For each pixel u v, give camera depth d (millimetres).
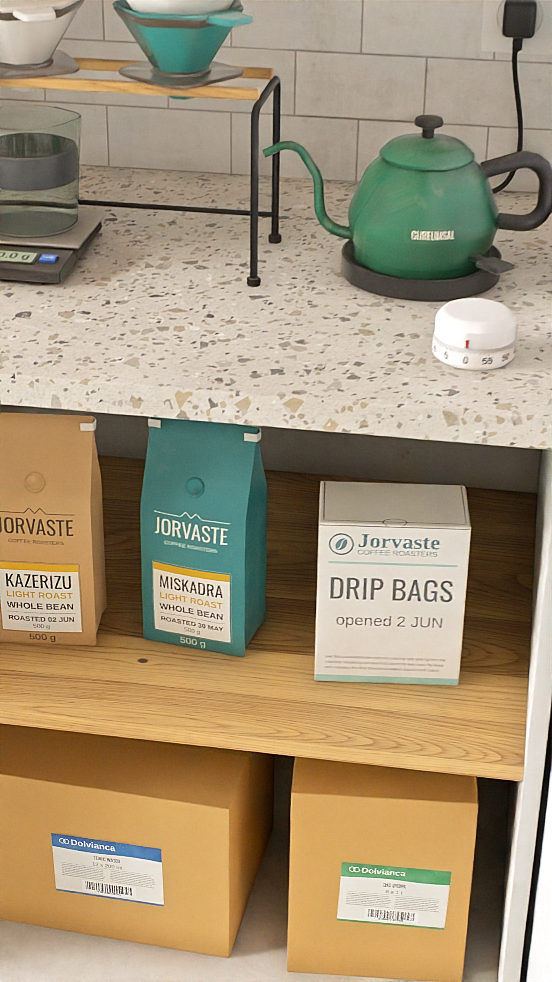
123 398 1407
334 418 1383
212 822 1787
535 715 1539
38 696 1663
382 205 1561
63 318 1530
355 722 1630
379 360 1451
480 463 2060
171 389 1396
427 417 1368
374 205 1568
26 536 1681
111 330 1505
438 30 1816
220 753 1860
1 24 1544
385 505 1635
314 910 1812
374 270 1596
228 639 1720
